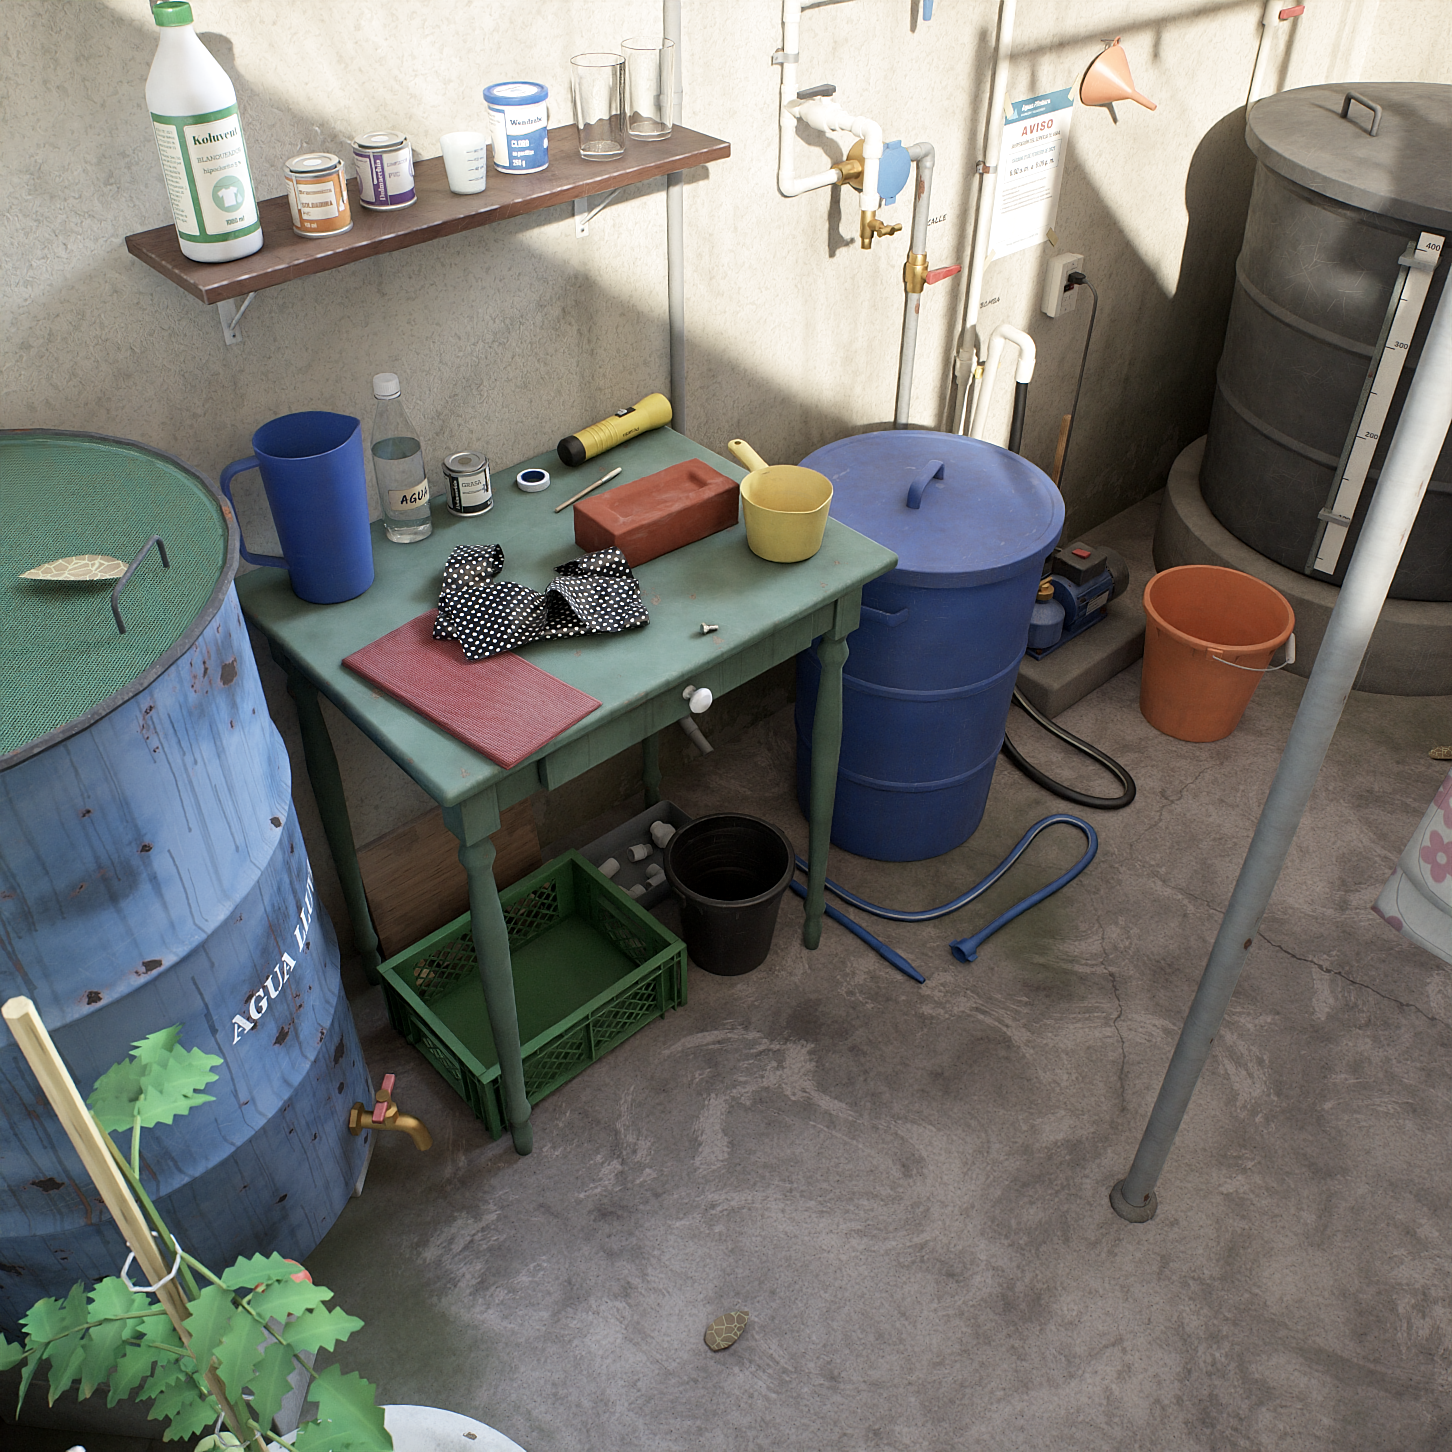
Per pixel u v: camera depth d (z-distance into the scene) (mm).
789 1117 2111
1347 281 2543
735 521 1907
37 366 1507
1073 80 2516
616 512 1830
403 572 1815
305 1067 1476
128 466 1376
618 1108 2122
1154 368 3270
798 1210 1987
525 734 1547
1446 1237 1947
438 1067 2153
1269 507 2923
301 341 1717
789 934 2402
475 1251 1933
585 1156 2055
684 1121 2104
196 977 1266
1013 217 2593
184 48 1312
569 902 2397
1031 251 2692
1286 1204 1992
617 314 2050
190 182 1371
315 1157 1555
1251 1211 1984
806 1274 1910
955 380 2731
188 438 1676
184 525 1256
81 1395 1000
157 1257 898
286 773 1411
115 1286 972
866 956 2364
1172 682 2729
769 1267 1918
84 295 1504
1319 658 1345
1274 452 2852
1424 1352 1814
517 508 1943
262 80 1520
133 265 1525
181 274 1411
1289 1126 2097
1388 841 2586
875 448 2364
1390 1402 1762
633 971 2144
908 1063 2190
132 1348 1002
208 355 1641
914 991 2305
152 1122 896
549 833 2556
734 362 2274
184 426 1665
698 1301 1878
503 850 2431
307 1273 1087
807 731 2465
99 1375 922
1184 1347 1825
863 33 2104
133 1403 1647
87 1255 1372
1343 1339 1830
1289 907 2454
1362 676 2924
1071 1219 1976
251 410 1716
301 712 1916
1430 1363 1802
